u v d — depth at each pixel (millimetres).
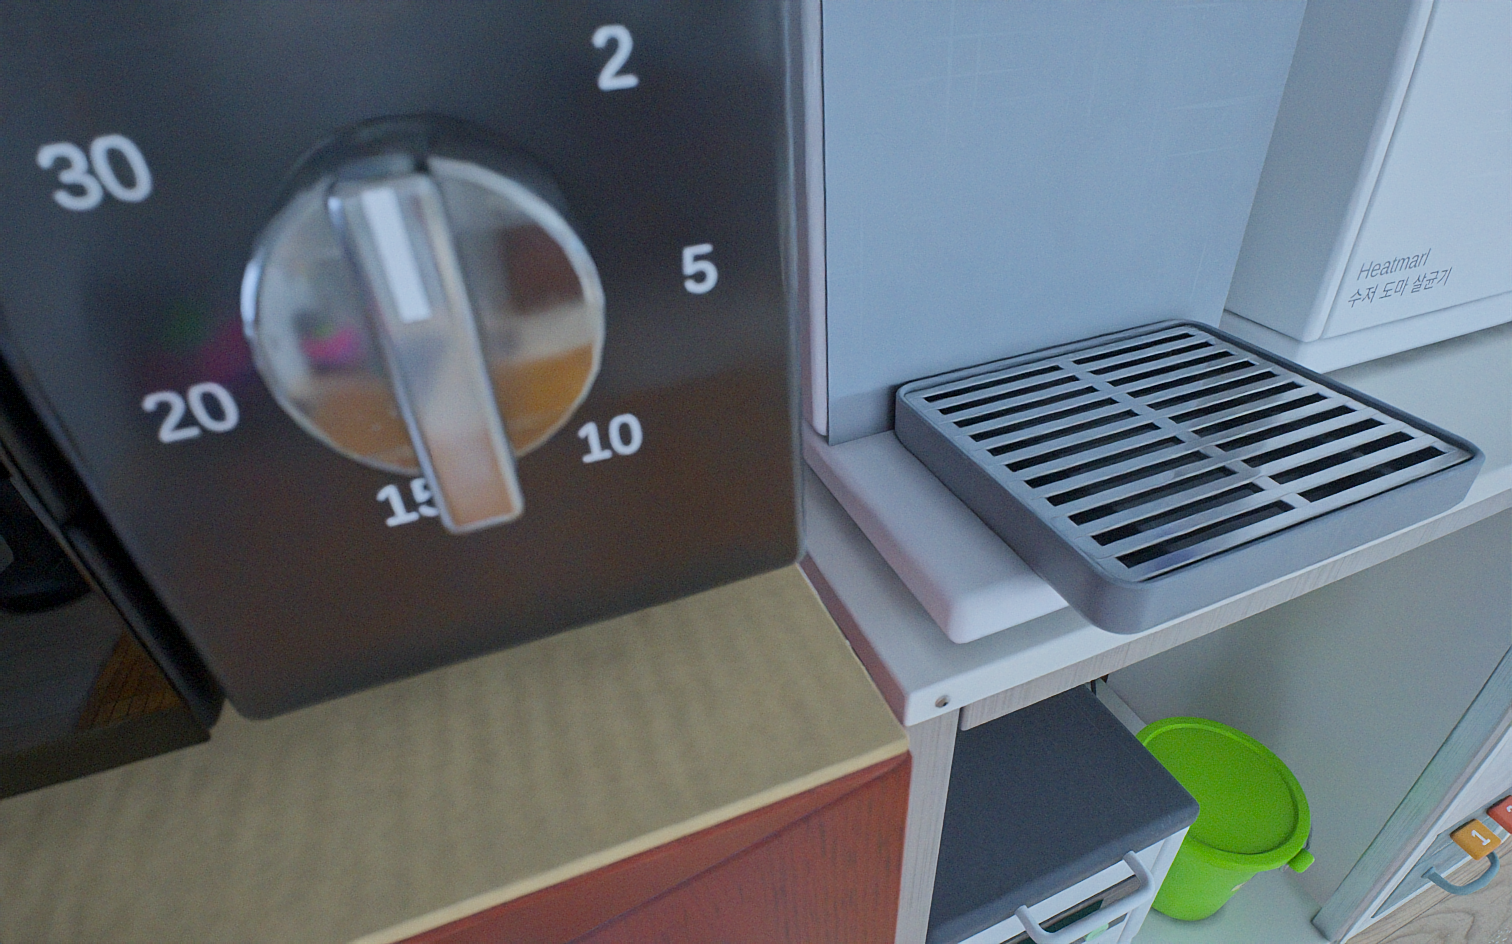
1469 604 654
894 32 250
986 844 566
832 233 280
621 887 133
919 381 325
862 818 142
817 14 242
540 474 114
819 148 265
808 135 265
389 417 79
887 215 284
